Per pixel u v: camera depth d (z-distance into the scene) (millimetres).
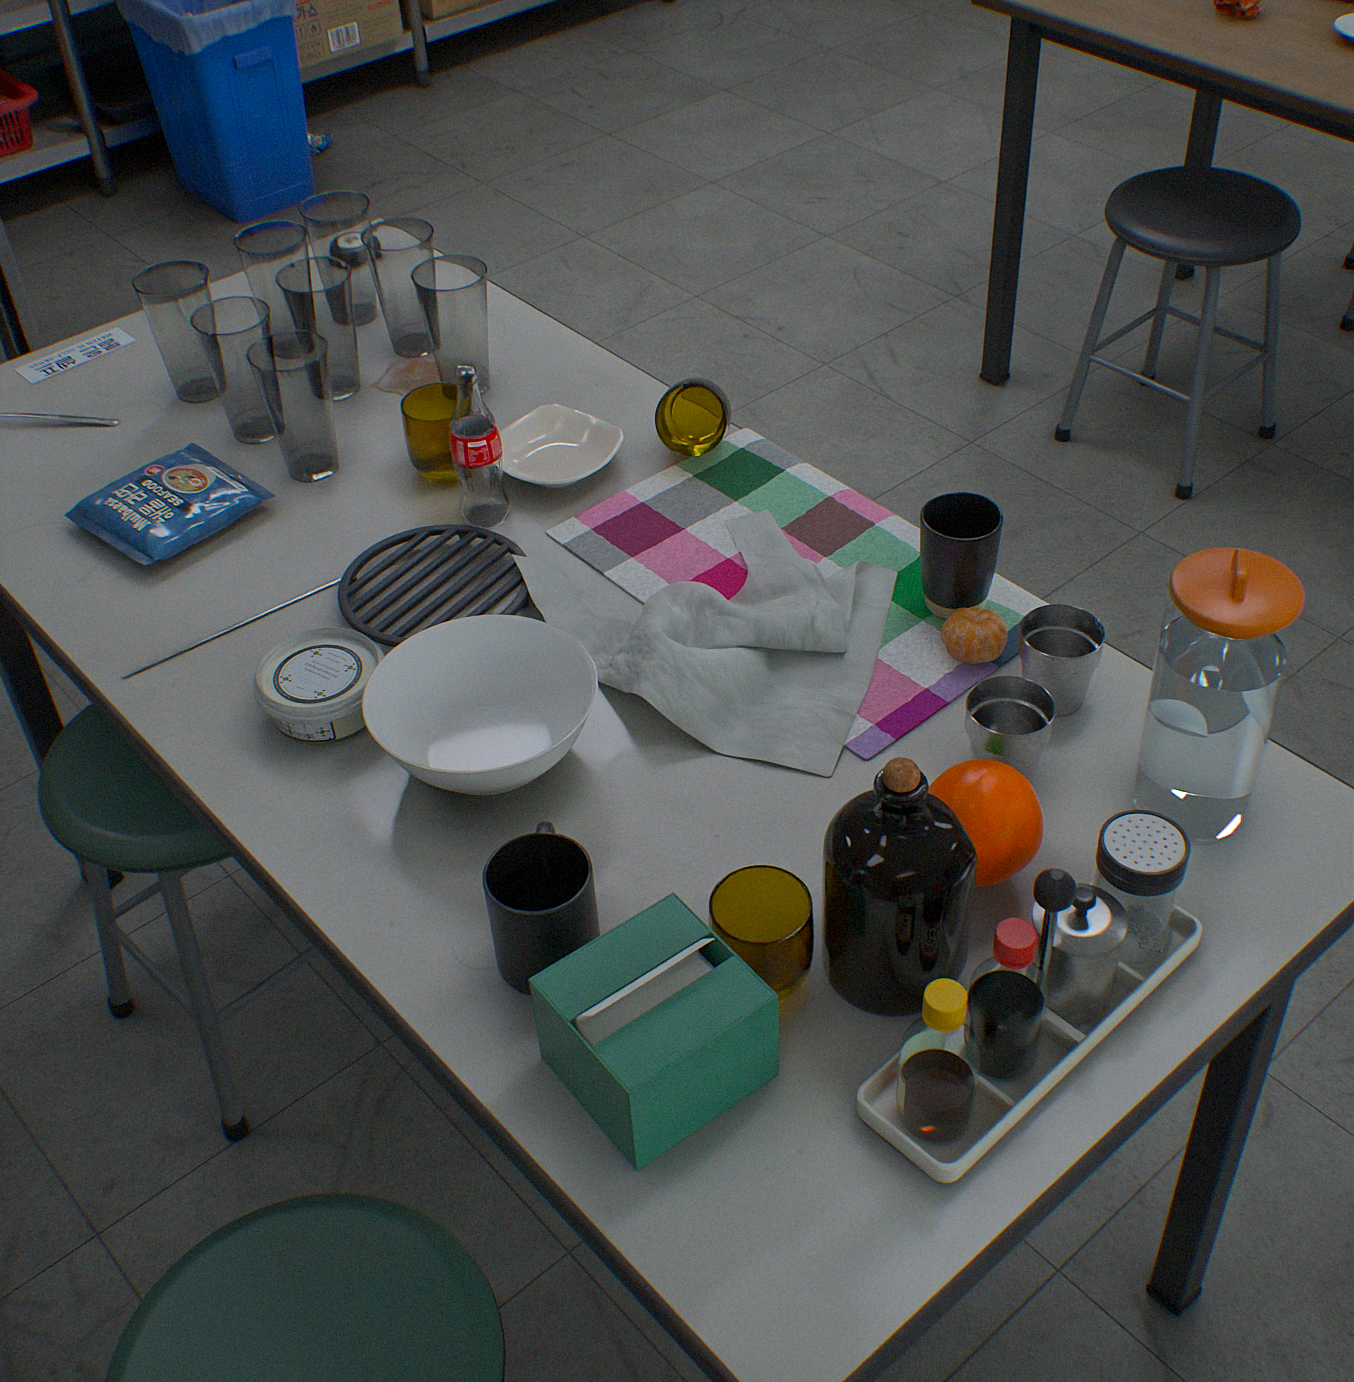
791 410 3288
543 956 1238
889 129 4273
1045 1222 1952
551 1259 1935
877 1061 1217
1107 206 2895
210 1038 1977
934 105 4378
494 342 2014
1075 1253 1921
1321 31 2677
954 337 3480
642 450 1829
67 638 1613
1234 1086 1591
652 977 1151
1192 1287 1843
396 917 1335
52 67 4216
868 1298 1079
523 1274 1922
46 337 3597
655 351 3474
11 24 3768
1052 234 3813
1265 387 3094
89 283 3777
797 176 4082
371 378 1960
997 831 1265
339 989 2242
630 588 1640
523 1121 1188
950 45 4687
